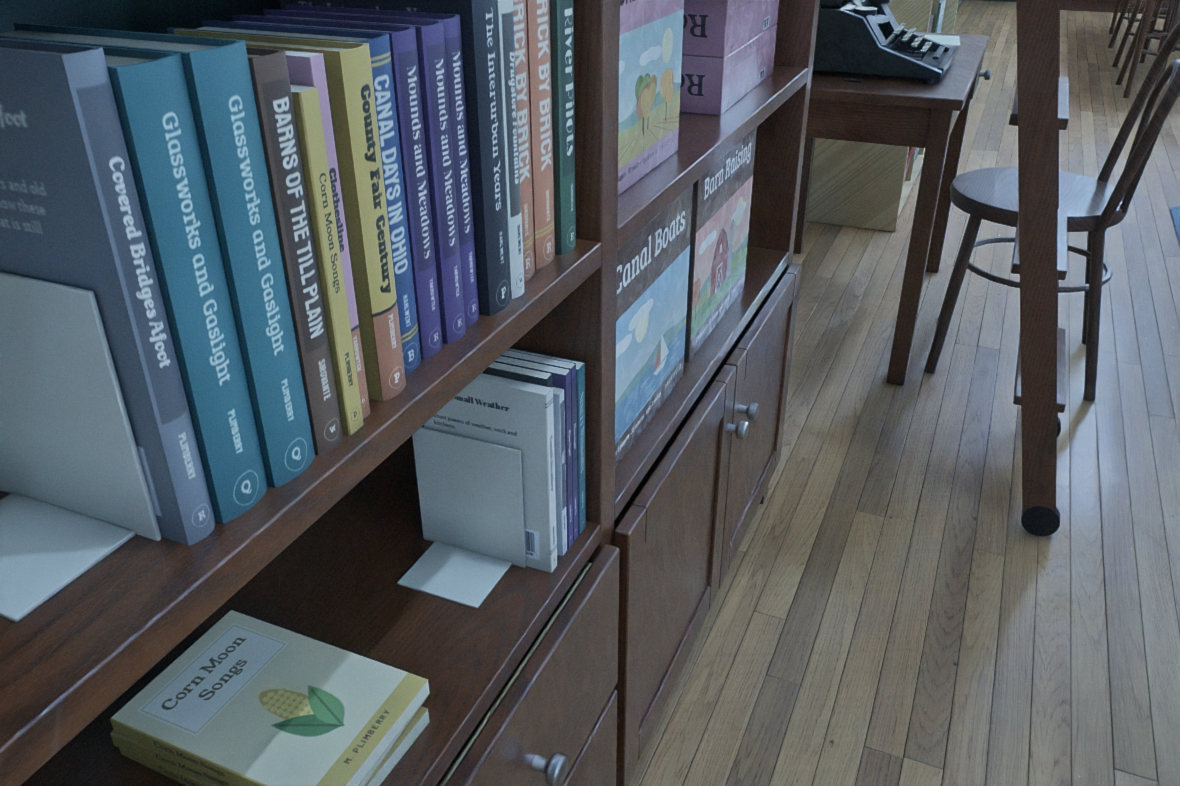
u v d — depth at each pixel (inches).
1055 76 60.66
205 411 18.97
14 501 20.72
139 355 17.43
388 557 38.95
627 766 49.91
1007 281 92.20
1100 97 208.30
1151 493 80.22
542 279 31.63
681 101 51.49
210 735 28.91
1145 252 128.13
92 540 19.52
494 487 36.96
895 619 67.27
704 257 52.32
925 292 117.12
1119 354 102.34
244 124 18.15
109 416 18.37
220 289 18.64
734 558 73.19
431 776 30.00
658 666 53.08
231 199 18.27
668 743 58.07
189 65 16.92
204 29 23.99
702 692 61.57
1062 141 177.08
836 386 96.63
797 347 104.25
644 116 40.15
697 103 51.21
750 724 59.26
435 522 39.20
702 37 49.55
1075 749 57.48
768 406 69.35
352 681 30.76
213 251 18.29
